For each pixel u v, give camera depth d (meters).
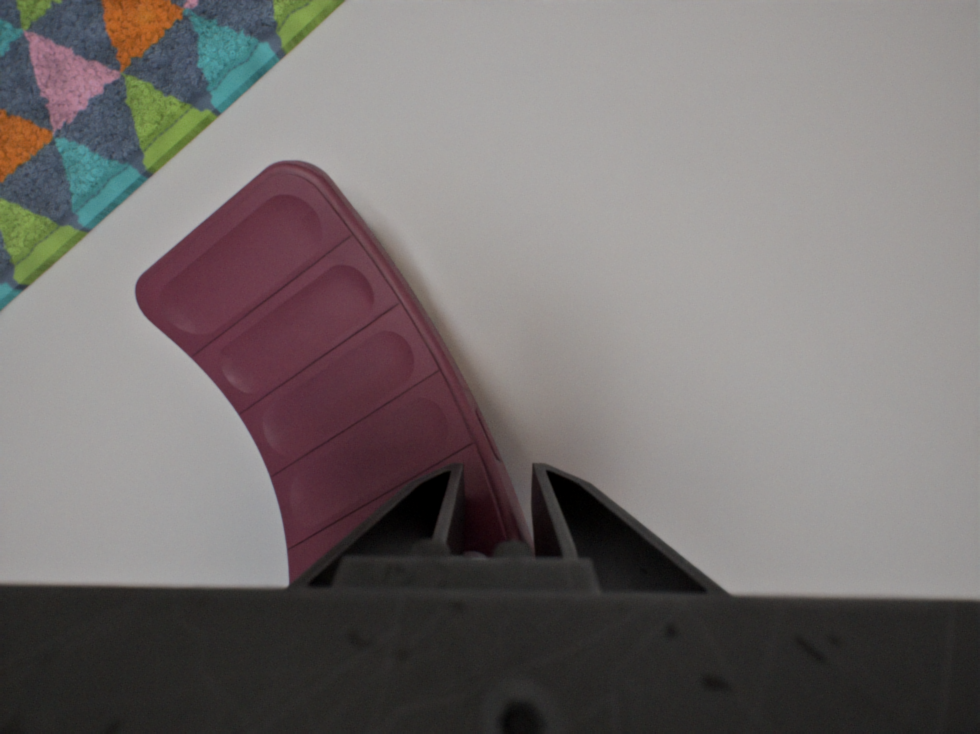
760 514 0.174
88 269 0.166
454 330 0.168
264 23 0.156
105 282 0.166
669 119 0.163
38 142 0.159
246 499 0.173
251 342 0.131
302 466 0.130
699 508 0.173
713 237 0.166
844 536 0.174
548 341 0.168
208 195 0.164
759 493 0.173
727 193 0.165
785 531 0.174
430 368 0.121
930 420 0.171
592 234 0.166
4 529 0.173
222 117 0.162
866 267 0.167
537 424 0.171
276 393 0.133
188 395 0.170
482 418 0.119
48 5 0.155
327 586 0.070
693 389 0.170
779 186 0.165
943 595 0.176
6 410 0.170
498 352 0.169
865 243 0.166
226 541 0.174
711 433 0.171
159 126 0.158
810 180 0.164
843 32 0.161
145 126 0.158
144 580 0.175
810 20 0.160
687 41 0.161
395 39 0.160
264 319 0.128
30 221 0.161
